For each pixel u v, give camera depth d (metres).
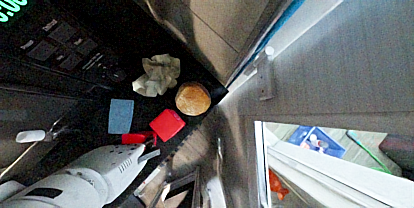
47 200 0.095
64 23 0.166
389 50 0.080
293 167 0.859
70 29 0.175
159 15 0.303
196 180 0.921
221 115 0.822
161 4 0.249
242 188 0.411
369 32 0.090
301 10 0.157
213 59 0.264
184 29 0.260
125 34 0.360
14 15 0.133
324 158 0.752
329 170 0.682
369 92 0.091
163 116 0.276
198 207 0.661
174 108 0.342
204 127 1.239
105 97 0.345
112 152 0.187
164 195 1.041
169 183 1.078
